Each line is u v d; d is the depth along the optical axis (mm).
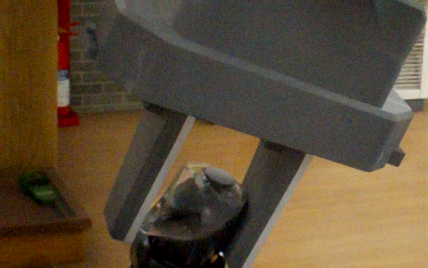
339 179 4608
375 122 408
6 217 3524
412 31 401
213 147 4950
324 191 4443
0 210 3582
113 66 380
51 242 3545
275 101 392
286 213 4166
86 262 3598
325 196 4384
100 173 4497
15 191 3768
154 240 429
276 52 387
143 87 376
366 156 413
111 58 380
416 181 4643
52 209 3617
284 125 397
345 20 391
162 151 400
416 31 401
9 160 3994
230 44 381
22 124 3985
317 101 397
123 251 3707
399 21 397
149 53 374
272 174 424
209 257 432
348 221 4120
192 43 376
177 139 400
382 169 4779
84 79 5365
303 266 3673
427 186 4586
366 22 393
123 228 413
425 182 4637
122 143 4928
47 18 3937
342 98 401
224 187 428
